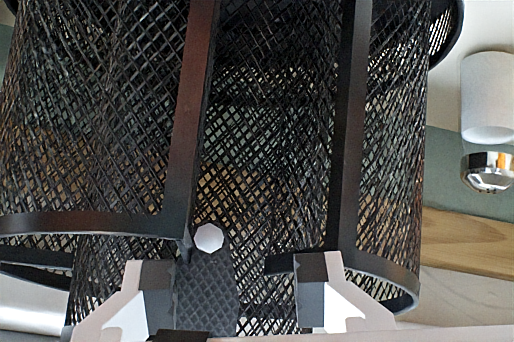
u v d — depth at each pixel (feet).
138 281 0.795
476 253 2.114
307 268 0.803
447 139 2.218
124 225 0.911
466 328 0.681
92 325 0.736
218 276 1.042
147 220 0.910
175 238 0.897
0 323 1.834
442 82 1.801
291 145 1.094
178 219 0.903
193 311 1.024
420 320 2.089
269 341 0.675
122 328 0.766
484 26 1.541
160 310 0.798
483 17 1.509
